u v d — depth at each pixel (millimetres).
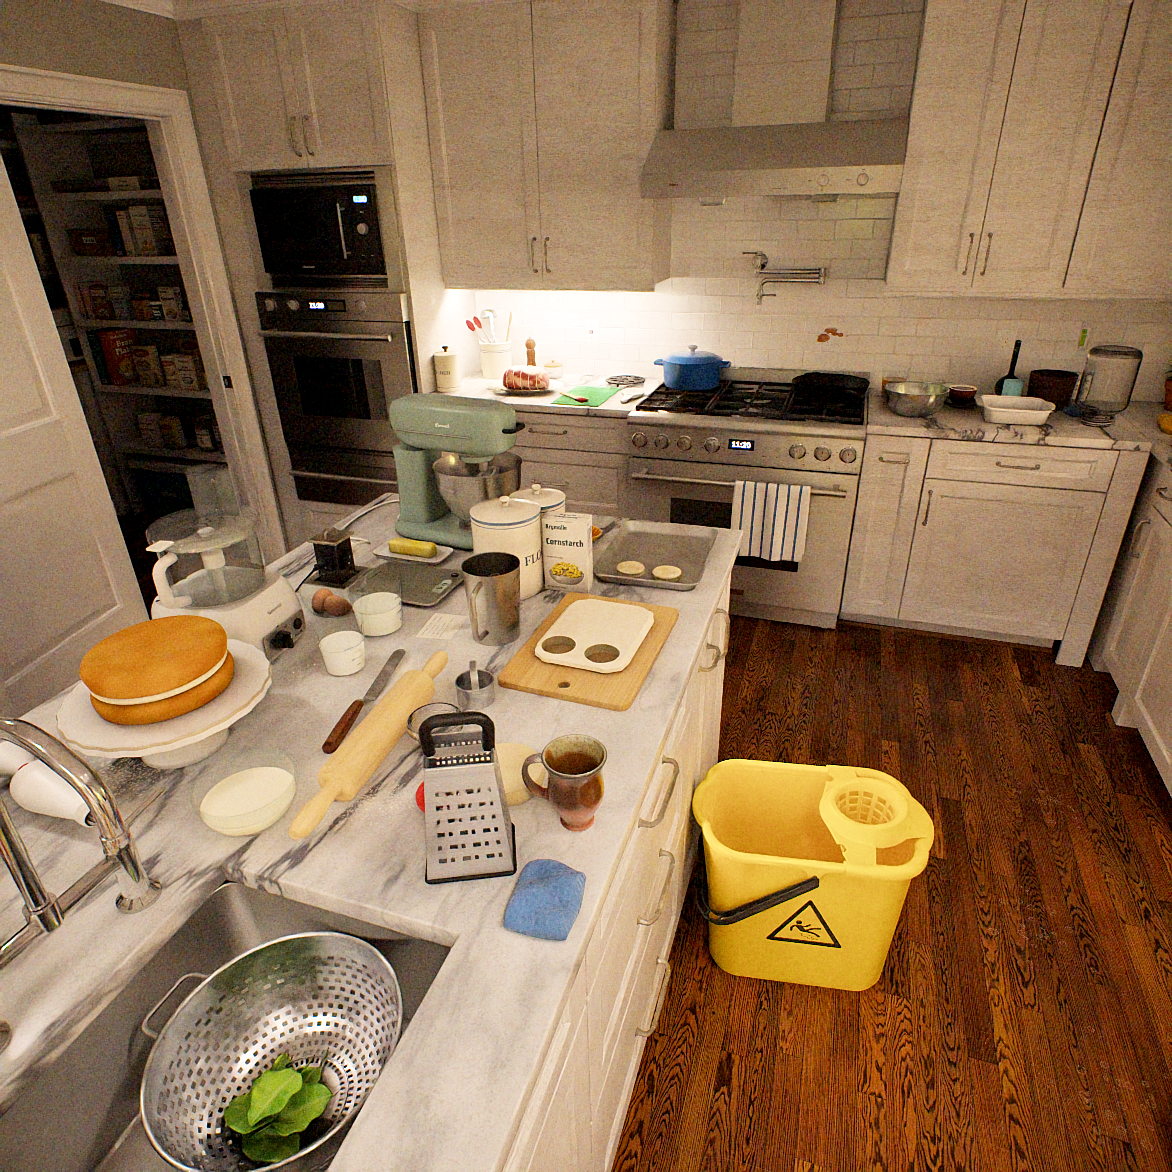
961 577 2995
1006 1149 1494
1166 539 2437
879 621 3281
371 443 3577
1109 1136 1510
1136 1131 1517
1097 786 2394
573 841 1027
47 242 4299
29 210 4166
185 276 3399
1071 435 2663
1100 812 2294
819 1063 1650
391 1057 772
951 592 3034
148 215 3795
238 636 1367
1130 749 2548
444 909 932
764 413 2953
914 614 3114
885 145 2615
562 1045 928
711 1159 1489
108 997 862
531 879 937
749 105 2832
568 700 1311
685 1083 1618
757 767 1890
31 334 2619
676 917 1808
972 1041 1685
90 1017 842
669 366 3313
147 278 4386
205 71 3114
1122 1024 1712
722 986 1815
